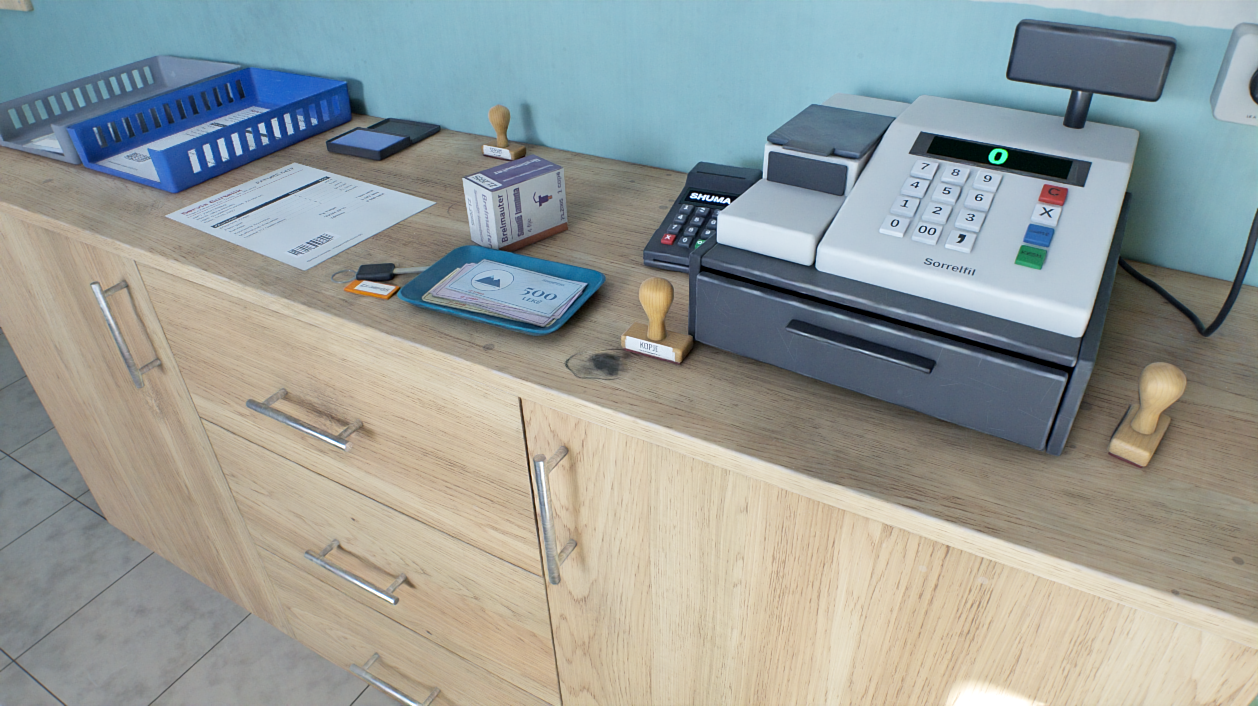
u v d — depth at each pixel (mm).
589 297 828
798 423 654
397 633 1185
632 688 921
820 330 644
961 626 618
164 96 1276
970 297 609
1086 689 588
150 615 1582
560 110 1155
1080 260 600
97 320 1157
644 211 998
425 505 939
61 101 1371
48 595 1623
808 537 652
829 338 634
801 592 690
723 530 699
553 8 1074
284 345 913
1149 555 528
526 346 756
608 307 811
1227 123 762
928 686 672
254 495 1188
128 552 1722
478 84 1204
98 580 1657
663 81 1050
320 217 1007
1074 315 572
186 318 1004
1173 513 559
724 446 633
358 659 1331
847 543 633
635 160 1135
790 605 706
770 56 962
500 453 807
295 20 1324
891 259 635
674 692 880
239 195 1075
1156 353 722
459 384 781
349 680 1458
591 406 683
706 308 705
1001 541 545
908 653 664
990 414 605
